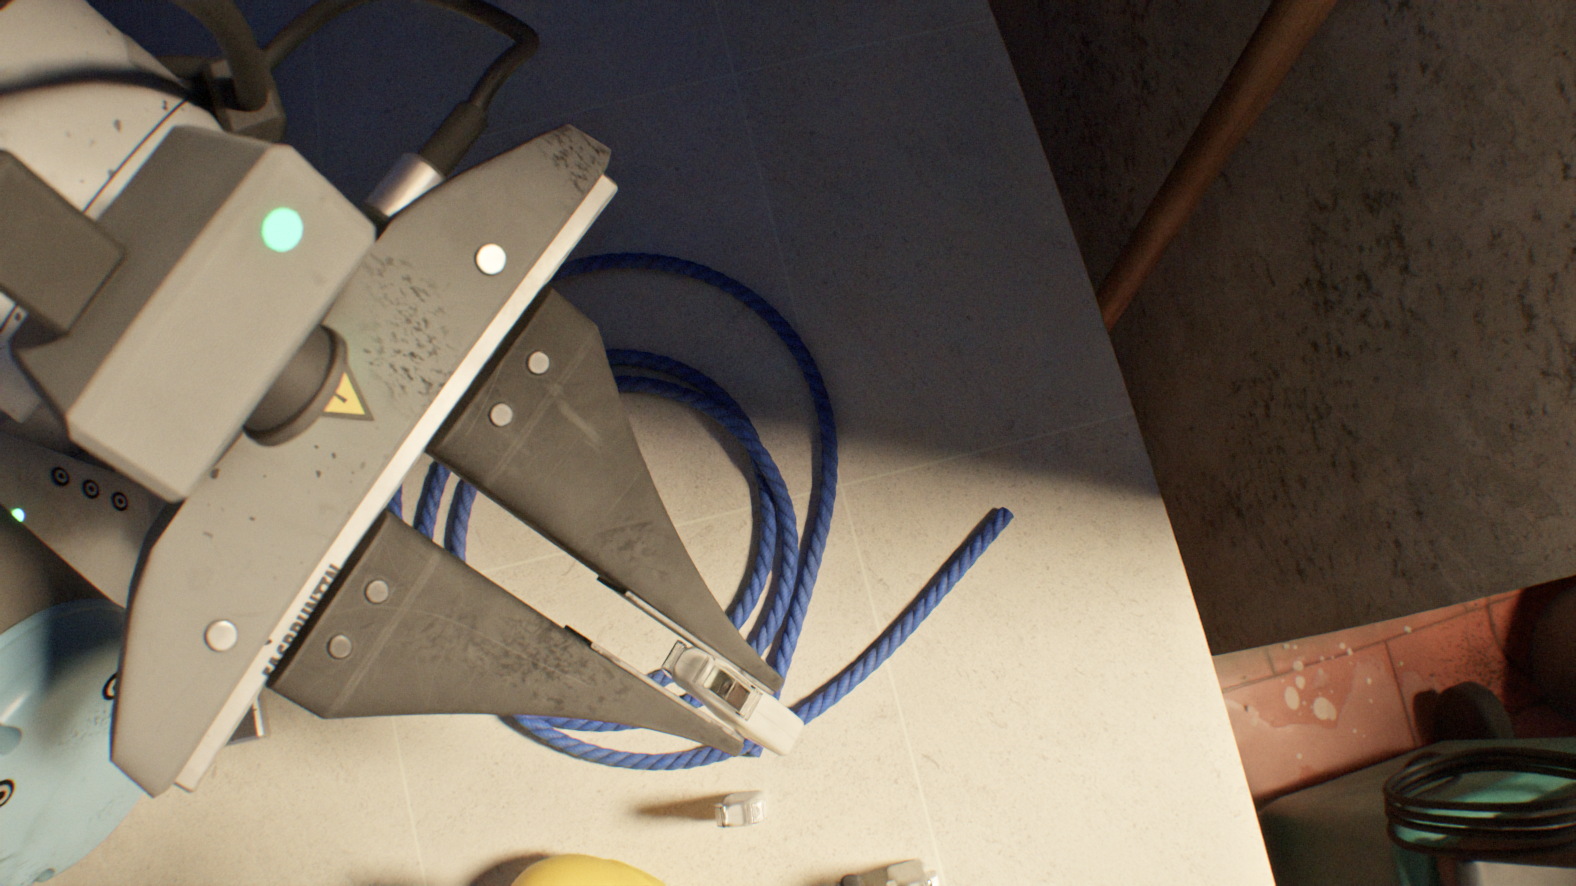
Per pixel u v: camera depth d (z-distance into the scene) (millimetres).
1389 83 491
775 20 501
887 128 485
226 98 165
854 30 499
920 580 434
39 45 139
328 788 417
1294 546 718
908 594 432
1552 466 438
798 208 476
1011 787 412
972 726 419
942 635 428
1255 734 1289
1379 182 523
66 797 261
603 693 223
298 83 502
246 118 166
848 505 442
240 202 100
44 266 98
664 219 476
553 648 215
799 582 430
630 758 412
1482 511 499
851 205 476
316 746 422
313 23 177
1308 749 1282
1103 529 437
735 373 457
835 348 459
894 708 421
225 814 415
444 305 192
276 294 105
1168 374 881
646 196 479
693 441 450
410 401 190
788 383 456
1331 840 982
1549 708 1281
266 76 168
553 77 497
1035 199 474
